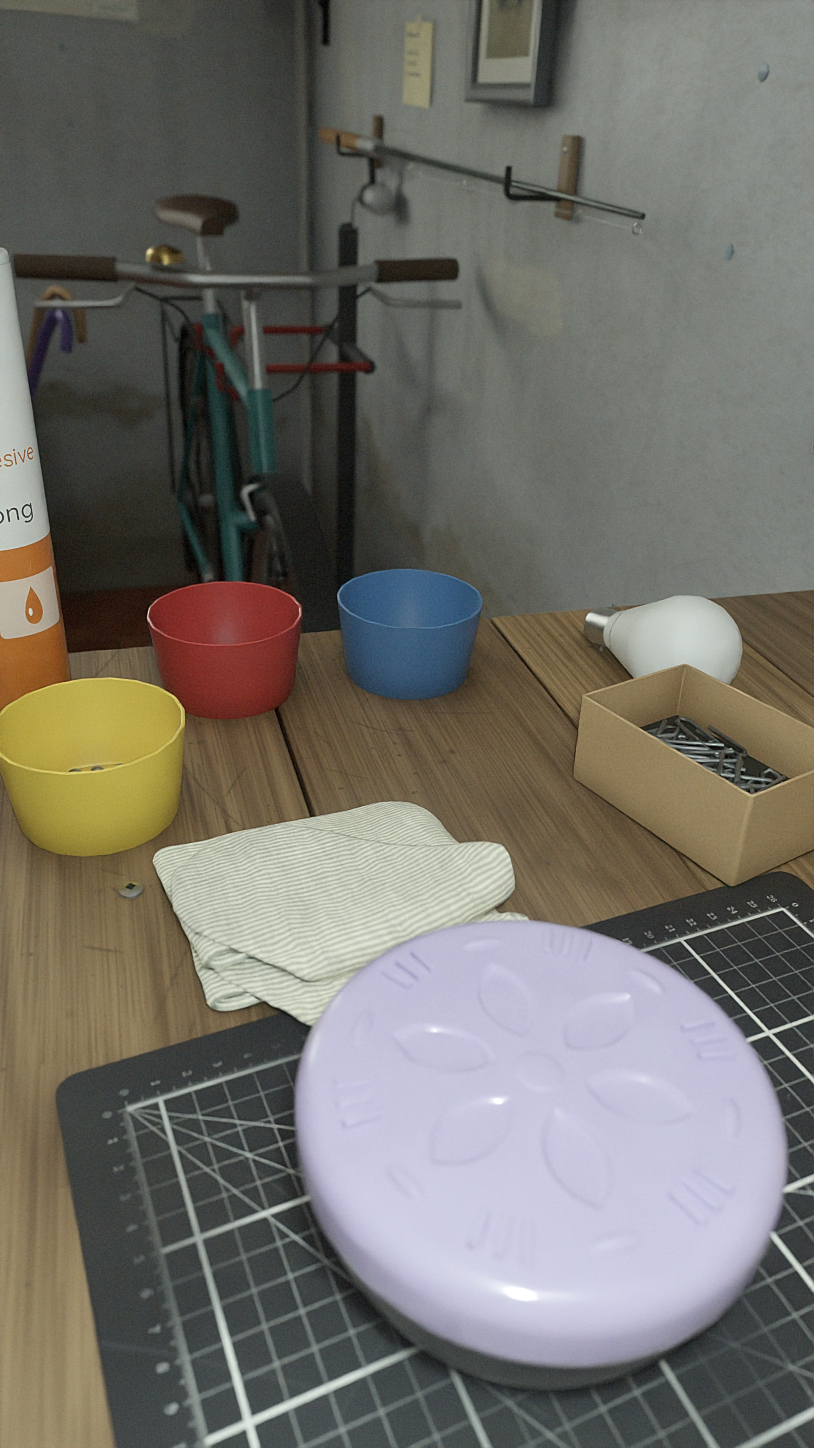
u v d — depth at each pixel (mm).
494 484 1478
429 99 1562
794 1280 287
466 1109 248
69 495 2660
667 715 521
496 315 1405
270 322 2584
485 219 1407
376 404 2055
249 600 578
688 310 954
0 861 430
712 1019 272
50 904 409
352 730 531
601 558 1173
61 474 2630
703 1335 273
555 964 290
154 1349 264
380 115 1806
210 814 464
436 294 1643
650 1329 212
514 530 1429
